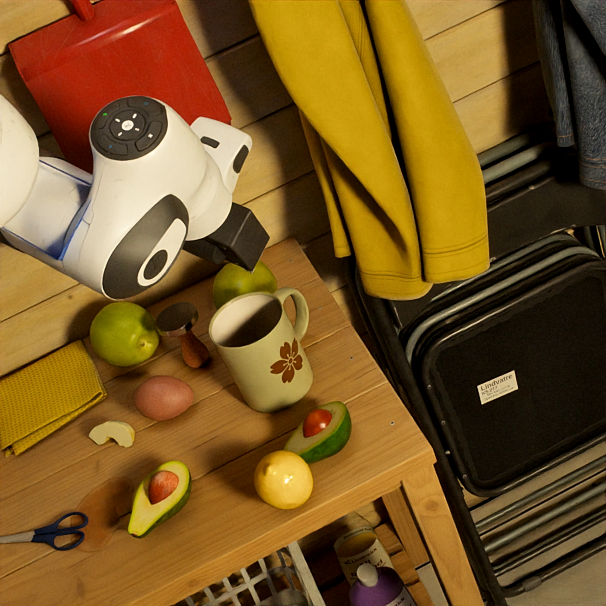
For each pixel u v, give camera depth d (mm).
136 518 1016
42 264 1266
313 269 1303
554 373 1537
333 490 999
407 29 1036
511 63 1346
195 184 824
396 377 1487
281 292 1118
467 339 1456
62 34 1063
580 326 1510
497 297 1452
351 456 1026
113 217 769
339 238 1194
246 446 1088
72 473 1148
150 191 776
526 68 1364
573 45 1143
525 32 1324
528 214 1367
